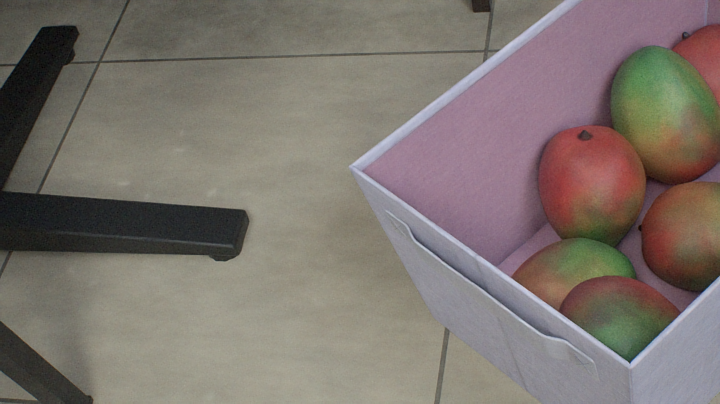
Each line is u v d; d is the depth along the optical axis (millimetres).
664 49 906
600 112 977
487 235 947
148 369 976
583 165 874
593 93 957
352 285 995
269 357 960
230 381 951
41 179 1171
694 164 900
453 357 923
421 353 932
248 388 942
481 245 948
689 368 743
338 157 1107
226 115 1182
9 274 1087
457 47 1184
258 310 997
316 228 1049
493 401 888
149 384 965
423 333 945
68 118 1230
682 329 676
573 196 880
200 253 1028
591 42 923
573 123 957
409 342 942
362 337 955
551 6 1199
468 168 890
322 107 1161
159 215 1045
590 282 773
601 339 724
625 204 875
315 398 923
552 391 825
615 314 730
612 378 687
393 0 1259
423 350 934
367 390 918
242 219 1034
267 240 1051
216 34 1280
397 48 1201
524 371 846
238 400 936
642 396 700
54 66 1246
